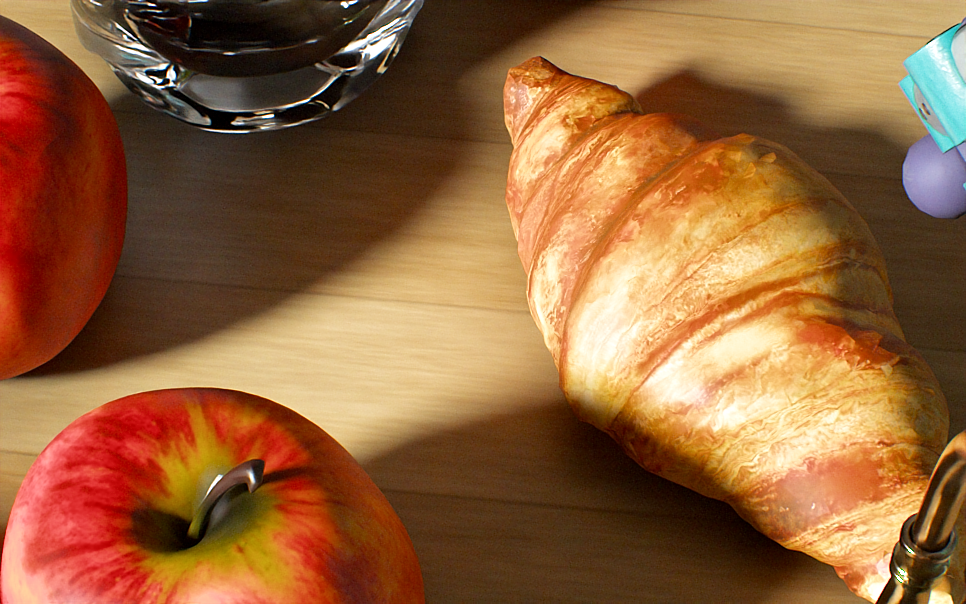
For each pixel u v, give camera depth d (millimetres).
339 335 408
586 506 386
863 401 366
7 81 368
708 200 375
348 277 417
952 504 285
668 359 371
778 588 376
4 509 379
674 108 449
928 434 370
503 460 391
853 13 471
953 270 425
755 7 470
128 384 398
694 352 370
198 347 405
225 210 426
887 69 460
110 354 403
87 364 401
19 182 356
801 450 365
